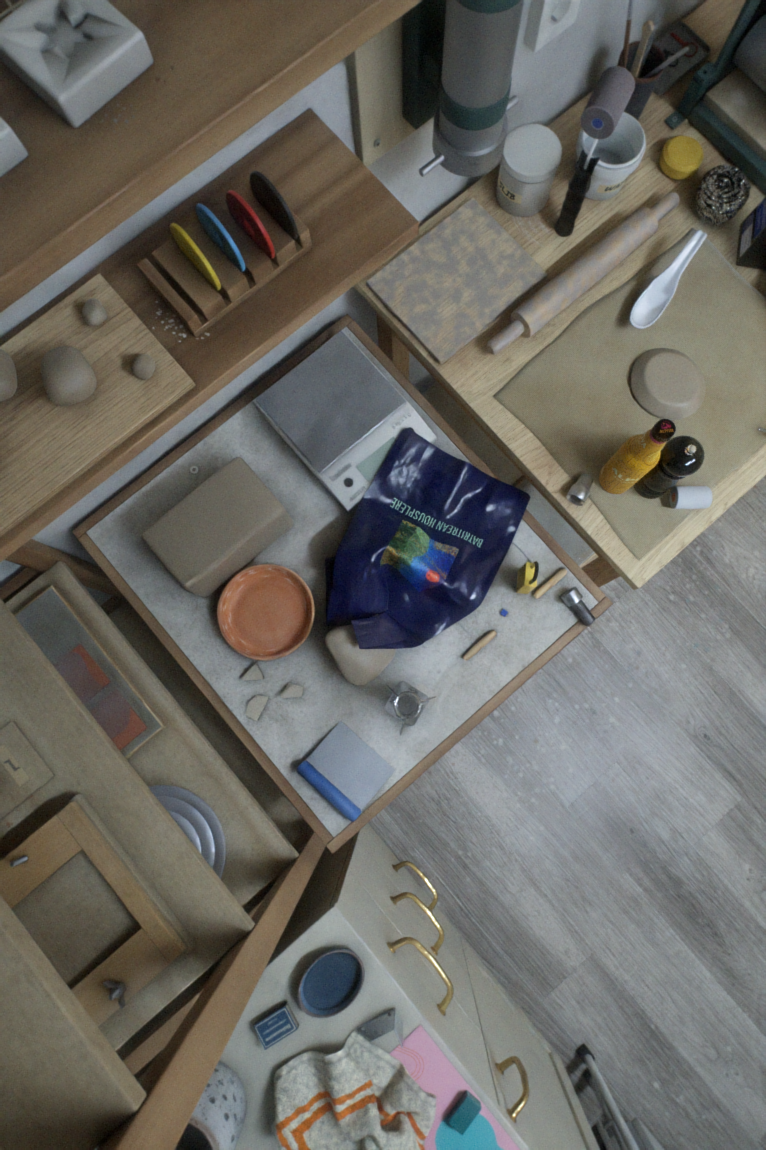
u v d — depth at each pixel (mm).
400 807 1832
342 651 1040
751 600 1918
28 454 719
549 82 1106
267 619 1116
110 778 757
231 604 1120
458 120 793
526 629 1123
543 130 1067
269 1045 949
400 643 1083
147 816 751
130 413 726
